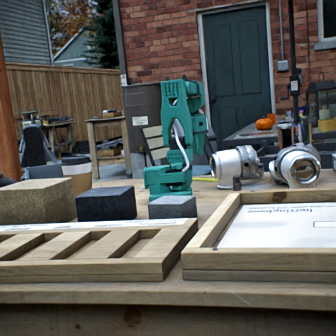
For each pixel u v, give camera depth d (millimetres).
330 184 1096
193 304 583
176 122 5097
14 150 2550
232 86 6757
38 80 11475
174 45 6808
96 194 909
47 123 10771
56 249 717
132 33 6946
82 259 658
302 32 6345
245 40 6626
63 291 629
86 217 907
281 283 577
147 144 3954
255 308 600
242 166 1141
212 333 620
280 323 594
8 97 2532
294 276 576
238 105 6778
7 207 946
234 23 6639
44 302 638
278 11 6392
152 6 6814
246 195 925
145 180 1076
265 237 713
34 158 1411
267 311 596
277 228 752
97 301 617
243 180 1246
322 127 3373
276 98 6542
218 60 6759
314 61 6361
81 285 635
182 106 1089
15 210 941
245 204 929
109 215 897
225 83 6777
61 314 675
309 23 6315
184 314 626
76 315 669
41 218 925
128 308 647
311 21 6299
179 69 6838
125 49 7014
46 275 659
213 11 6661
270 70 6570
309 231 723
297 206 875
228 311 610
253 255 586
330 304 540
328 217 787
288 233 722
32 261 673
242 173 1143
